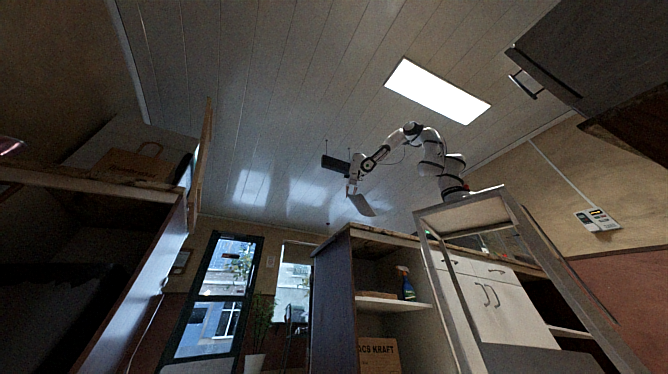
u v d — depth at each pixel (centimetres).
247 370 317.0
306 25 181.1
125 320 92.5
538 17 185.5
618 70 78.3
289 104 238.1
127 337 104.8
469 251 178.9
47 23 142.6
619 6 84.2
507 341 146.1
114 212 119.6
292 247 478.6
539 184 258.8
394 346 136.2
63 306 79.4
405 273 150.4
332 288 138.4
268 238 463.6
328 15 176.3
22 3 131.7
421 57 202.0
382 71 210.8
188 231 148.6
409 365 145.3
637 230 203.5
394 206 422.1
